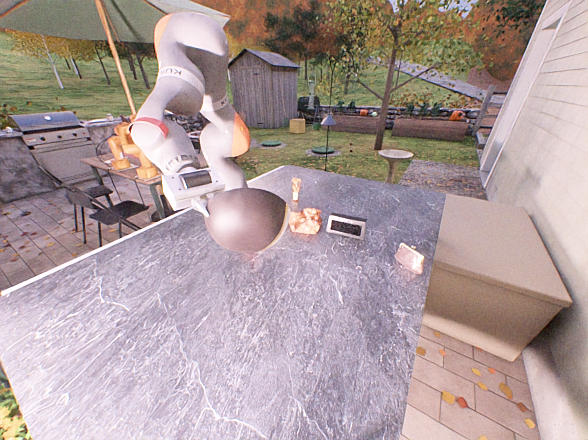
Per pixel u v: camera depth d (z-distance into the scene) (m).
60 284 0.809
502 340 1.322
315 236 1.042
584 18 2.017
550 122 2.023
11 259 2.243
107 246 1.005
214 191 0.616
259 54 7.915
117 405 0.498
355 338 0.621
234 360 0.576
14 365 0.573
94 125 3.934
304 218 1.133
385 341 0.612
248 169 4.566
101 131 4.068
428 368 1.329
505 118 3.792
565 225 1.373
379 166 4.583
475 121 6.912
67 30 2.354
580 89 1.705
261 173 4.345
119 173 2.170
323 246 0.977
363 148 5.919
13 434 0.837
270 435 0.451
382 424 0.463
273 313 0.693
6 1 1.819
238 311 0.701
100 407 0.495
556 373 1.093
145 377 0.545
